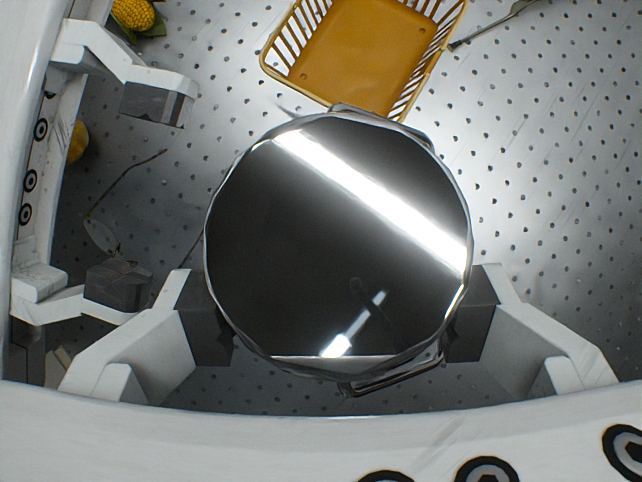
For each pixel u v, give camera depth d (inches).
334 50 16.03
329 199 2.86
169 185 17.24
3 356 4.20
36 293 4.24
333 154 2.89
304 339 2.78
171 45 16.57
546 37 15.31
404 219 2.82
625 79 15.15
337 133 2.90
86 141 15.96
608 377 2.22
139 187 17.76
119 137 17.18
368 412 17.70
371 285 2.79
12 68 3.52
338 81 16.16
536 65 15.52
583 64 15.28
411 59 15.82
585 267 16.29
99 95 17.04
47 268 4.89
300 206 2.87
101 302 4.35
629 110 15.30
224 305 2.84
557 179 16.00
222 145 16.89
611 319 16.42
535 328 2.77
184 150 17.03
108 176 17.41
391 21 15.71
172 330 3.18
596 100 15.42
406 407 17.56
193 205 17.25
